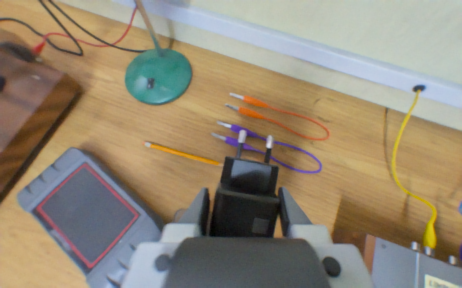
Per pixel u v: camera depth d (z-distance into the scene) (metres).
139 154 0.374
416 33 0.279
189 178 0.359
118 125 0.394
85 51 0.455
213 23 0.373
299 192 0.352
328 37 0.331
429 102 0.369
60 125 0.393
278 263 0.053
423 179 0.362
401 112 0.408
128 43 0.464
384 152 0.378
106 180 0.321
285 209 0.111
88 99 0.413
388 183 0.359
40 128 0.351
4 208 0.340
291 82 0.430
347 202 0.347
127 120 0.397
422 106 0.383
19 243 0.322
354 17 0.290
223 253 0.057
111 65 0.442
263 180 0.122
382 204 0.347
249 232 0.110
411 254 0.244
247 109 0.392
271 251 0.058
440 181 0.361
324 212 0.341
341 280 0.065
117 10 0.461
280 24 0.342
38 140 0.355
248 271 0.052
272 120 0.389
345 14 0.291
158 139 0.384
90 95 0.416
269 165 0.123
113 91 0.420
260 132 0.391
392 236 0.330
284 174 0.363
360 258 0.070
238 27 0.360
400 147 0.382
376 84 0.377
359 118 0.402
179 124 0.395
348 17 0.293
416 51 0.300
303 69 0.411
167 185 0.355
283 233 0.112
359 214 0.341
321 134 0.390
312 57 0.358
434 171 0.367
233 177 0.123
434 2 0.243
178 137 0.386
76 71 0.436
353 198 0.350
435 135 0.391
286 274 0.051
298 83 0.430
